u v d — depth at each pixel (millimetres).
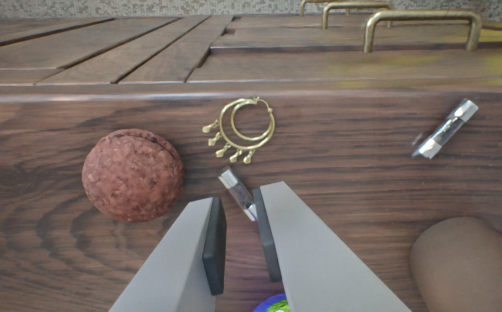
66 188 239
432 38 409
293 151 228
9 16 948
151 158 197
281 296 265
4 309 280
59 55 359
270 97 215
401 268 264
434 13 313
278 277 60
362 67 270
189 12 944
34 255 260
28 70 281
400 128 222
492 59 328
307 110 218
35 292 273
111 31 564
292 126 222
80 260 262
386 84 222
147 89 221
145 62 321
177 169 207
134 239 254
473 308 188
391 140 225
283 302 250
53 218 248
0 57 354
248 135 224
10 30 586
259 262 262
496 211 245
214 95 215
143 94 216
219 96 215
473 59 329
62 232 252
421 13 313
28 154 229
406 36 429
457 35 429
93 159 197
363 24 577
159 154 200
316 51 384
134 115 219
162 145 209
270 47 382
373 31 319
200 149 228
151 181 199
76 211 245
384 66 271
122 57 329
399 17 314
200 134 224
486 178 235
